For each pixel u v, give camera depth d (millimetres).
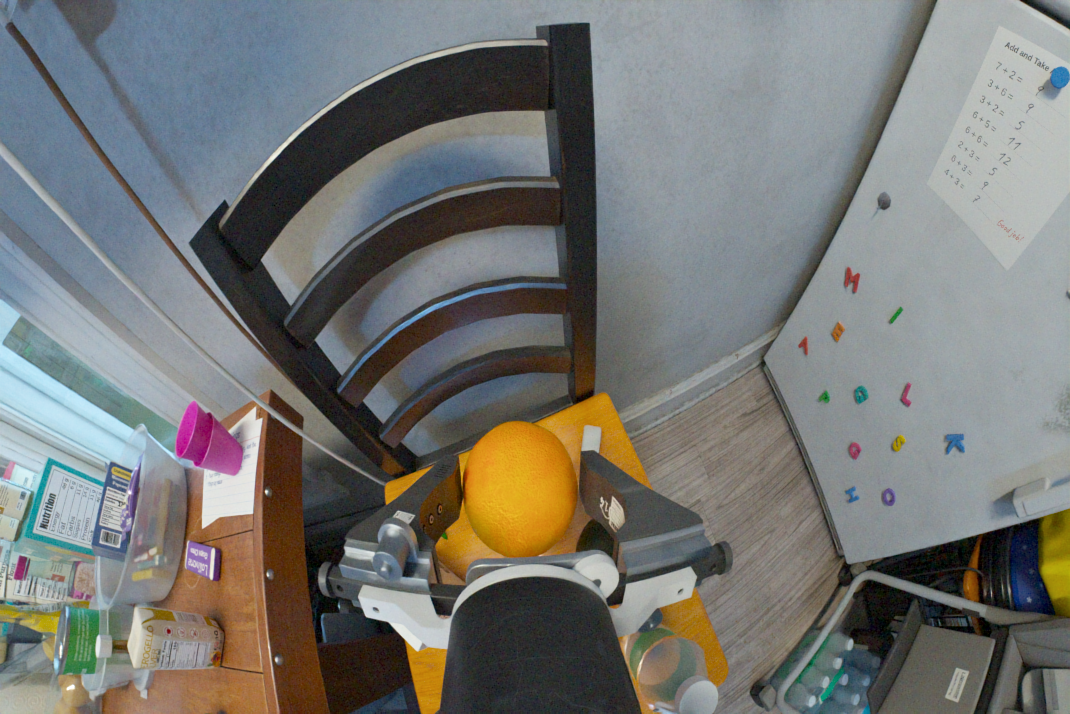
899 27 181
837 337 612
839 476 659
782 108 316
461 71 182
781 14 205
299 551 259
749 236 528
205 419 195
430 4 162
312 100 171
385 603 87
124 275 81
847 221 492
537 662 55
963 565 342
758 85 285
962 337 239
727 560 107
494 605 72
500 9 184
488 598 75
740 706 575
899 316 397
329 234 267
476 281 401
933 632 224
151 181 107
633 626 91
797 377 821
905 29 180
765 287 715
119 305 133
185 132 111
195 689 110
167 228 142
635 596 97
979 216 163
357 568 93
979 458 203
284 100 156
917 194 281
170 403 246
